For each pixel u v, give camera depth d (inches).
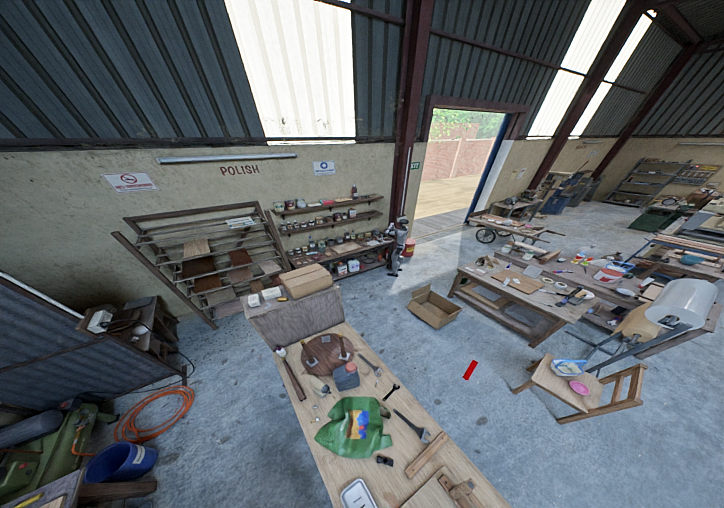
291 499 57.62
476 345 99.60
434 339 102.68
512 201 207.93
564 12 124.19
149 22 60.00
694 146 240.64
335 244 133.18
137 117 68.80
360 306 122.93
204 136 80.33
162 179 78.38
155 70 64.98
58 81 58.07
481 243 193.90
